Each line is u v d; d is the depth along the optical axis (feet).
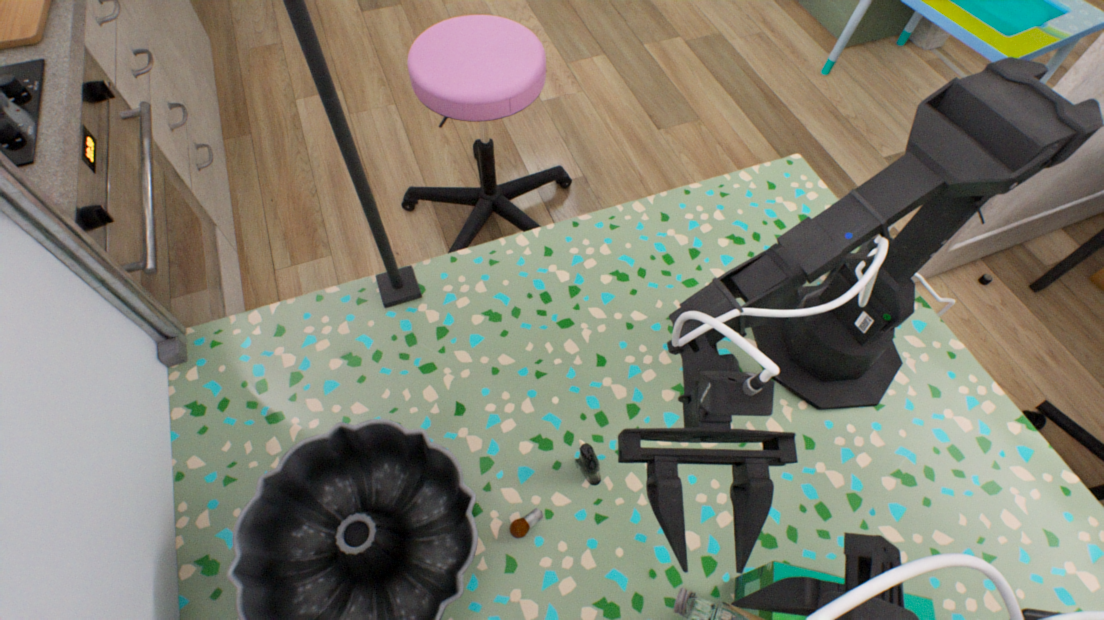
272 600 2.070
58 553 1.664
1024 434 2.589
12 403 1.673
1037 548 2.335
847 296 1.596
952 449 2.547
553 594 2.216
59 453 1.800
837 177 7.191
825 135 7.591
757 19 8.945
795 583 1.322
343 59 8.249
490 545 2.305
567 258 3.062
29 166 3.013
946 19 6.453
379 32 8.600
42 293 1.966
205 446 2.496
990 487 2.461
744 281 1.713
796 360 2.703
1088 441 5.073
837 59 8.449
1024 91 1.556
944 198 1.943
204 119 6.277
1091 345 5.984
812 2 8.946
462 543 2.242
